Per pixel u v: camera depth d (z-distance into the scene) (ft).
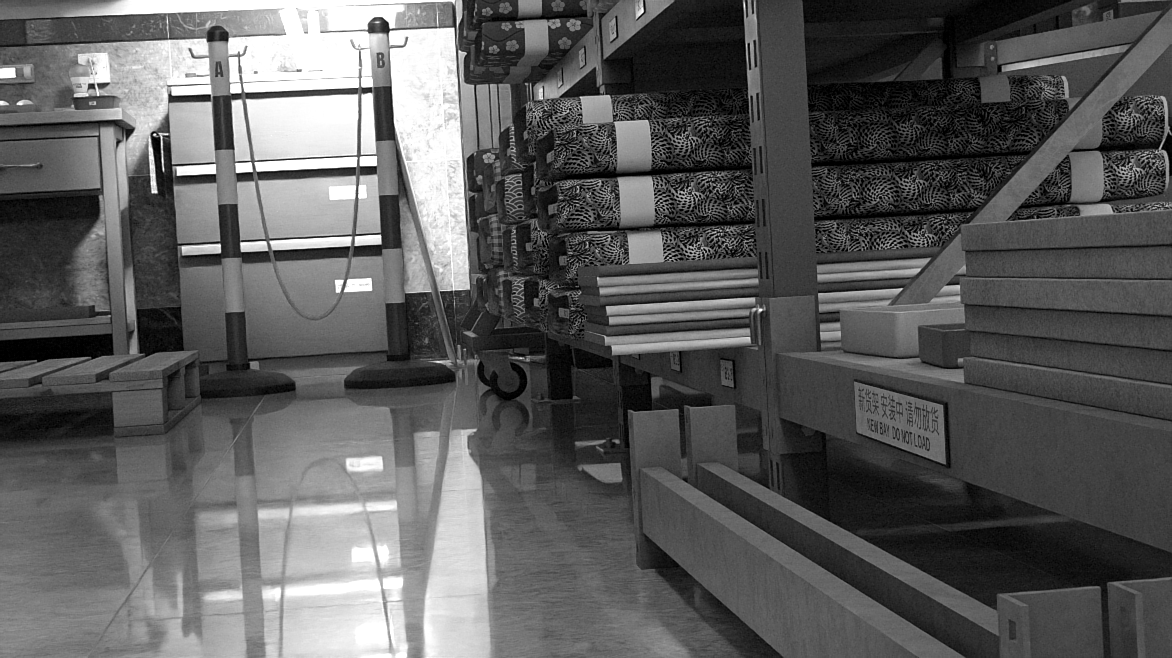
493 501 7.772
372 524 7.284
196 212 17.554
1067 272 3.687
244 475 9.342
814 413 5.477
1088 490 3.438
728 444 5.927
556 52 10.910
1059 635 2.577
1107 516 3.357
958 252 6.076
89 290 18.820
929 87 8.618
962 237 4.283
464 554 6.401
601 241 7.387
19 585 6.279
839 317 6.453
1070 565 5.529
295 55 17.885
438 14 19.124
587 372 16.052
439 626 5.151
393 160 15.823
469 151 19.145
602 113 8.436
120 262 17.763
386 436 11.053
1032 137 7.563
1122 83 6.126
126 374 12.099
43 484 9.459
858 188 7.486
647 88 12.746
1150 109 7.615
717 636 4.806
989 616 3.286
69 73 18.308
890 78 20.652
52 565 6.688
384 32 15.779
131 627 5.398
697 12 8.822
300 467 9.572
